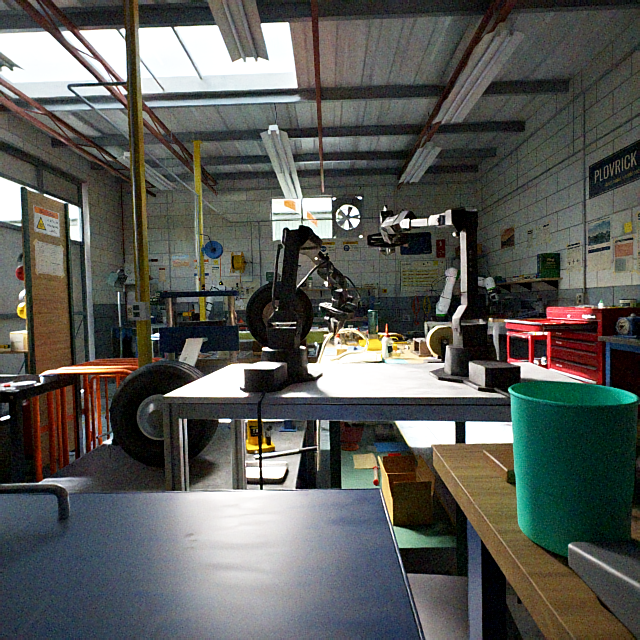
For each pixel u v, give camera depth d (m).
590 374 2.874
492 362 0.956
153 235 6.426
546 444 0.251
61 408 2.697
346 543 0.351
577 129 3.727
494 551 0.286
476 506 0.315
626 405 0.235
